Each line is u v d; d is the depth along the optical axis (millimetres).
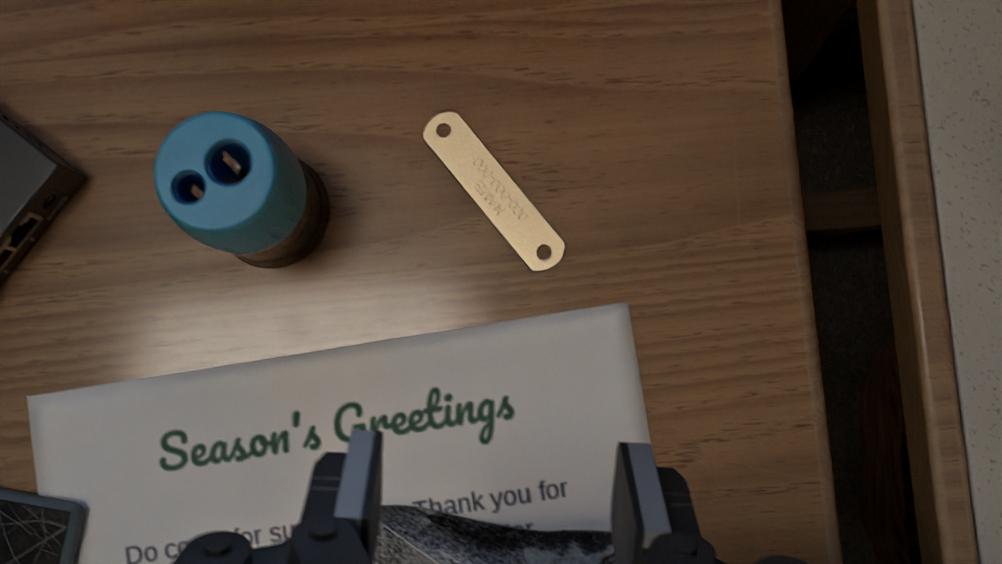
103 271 475
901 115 457
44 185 452
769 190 467
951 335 451
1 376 473
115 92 481
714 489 457
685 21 474
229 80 480
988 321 449
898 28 460
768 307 463
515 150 472
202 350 470
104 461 468
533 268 467
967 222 453
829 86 1226
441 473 461
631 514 259
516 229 468
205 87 480
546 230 468
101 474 467
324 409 466
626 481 269
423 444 463
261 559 242
